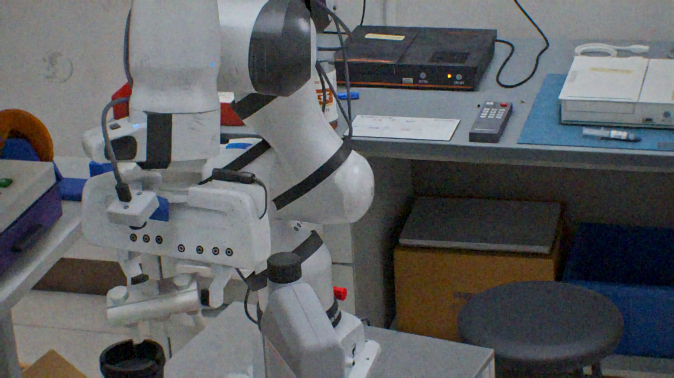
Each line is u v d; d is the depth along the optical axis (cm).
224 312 253.3
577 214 357.6
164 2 143.1
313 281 218.9
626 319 321.3
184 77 144.5
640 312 319.8
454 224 332.6
